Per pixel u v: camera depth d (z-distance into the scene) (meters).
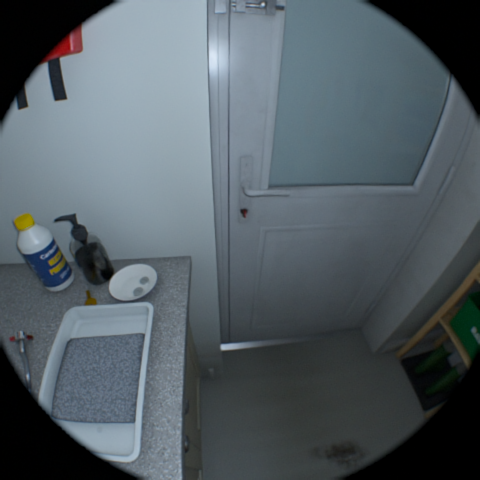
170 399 0.348
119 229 0.535
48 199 0.462
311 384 1.160
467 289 0.845
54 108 0.357
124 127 0.399
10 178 0.417
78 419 0.291
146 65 0.343
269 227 0.805
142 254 0.592
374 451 0.879
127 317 0.456
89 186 0.459
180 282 0.541
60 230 0.515
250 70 0.507
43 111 0.355
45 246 0.436
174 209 0.520
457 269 0.845
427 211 0.852
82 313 0.436
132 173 0.456
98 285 0.522
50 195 0.457
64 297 0.488
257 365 1.239
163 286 0.530
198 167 0.466
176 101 0.385
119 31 0.304
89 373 0.350
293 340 1.356
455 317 0.906
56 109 0.359
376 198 0.783
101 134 0.400
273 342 1.343
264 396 1.113
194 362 0.874
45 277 0.463
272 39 0.468
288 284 1.020
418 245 0.963
